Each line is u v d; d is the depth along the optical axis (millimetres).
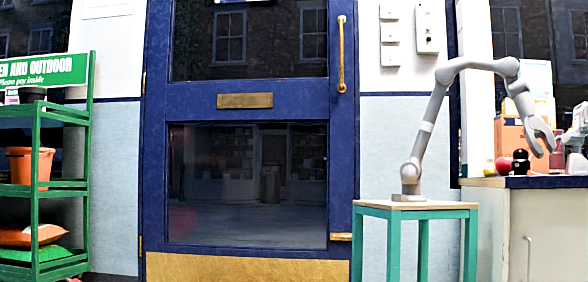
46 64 2365
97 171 2340
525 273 1393
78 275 2219
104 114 2354
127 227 2298
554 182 1362
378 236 2126
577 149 1620
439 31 2101
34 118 1884
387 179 2137
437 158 2111
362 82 2181
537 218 1399
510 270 1401
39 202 2381
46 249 2041
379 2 2193
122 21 2375
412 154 1653
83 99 2378
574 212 1382
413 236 2104
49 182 1971
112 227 2310
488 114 2031
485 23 2057
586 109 1563
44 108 2285
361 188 2151
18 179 2021
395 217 1444
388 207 1465
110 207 2318
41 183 1914
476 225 1492
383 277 2111
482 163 2021
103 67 2373
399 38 2147
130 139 2324
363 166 2156
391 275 1431
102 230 2317
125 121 2334
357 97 2179
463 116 2111
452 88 2218
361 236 1791
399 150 2138
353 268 1787
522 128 1792
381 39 2160
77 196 2349
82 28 2409
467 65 1604
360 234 1791
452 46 2230
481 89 2041
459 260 2067
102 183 2332
